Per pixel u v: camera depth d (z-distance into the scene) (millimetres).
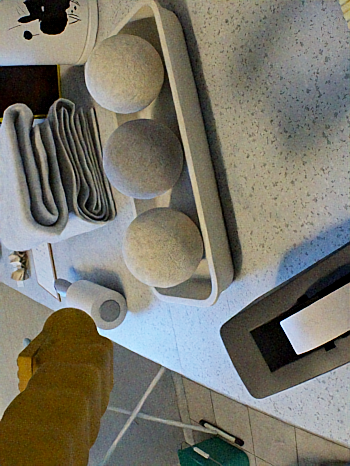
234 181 290
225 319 333
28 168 423
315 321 174
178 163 305
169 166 297
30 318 1828
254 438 1790
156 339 450
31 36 383
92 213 469
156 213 303
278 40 229
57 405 106
